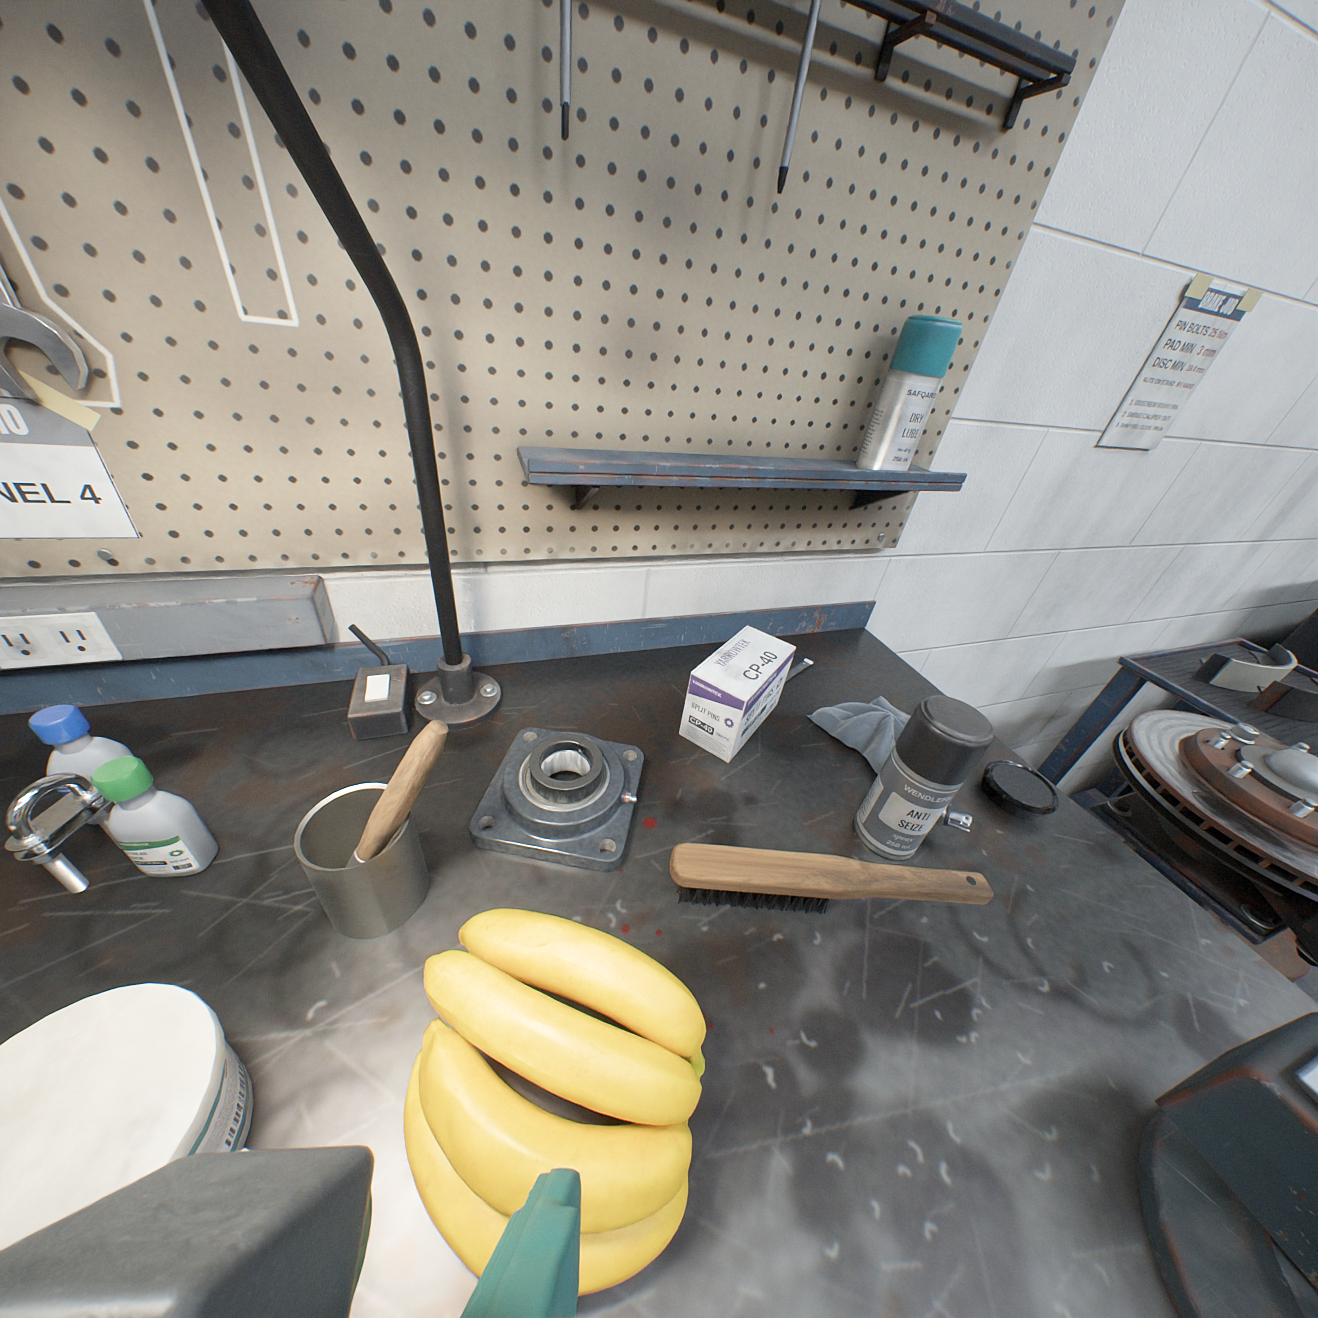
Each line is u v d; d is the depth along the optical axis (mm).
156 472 406
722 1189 267
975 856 466
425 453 387
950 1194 276
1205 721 803
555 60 349
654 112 381
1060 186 535
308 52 313
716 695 495
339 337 396
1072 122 484
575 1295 108
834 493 644
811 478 511
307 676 543
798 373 537
